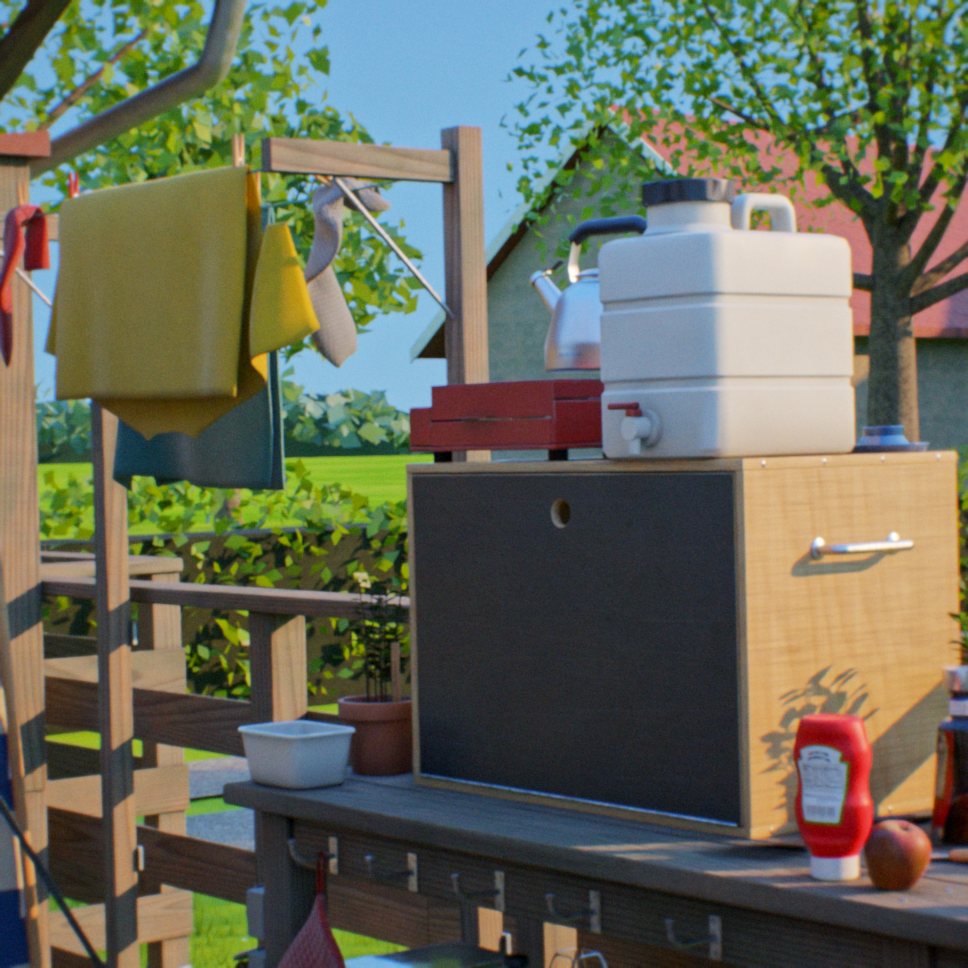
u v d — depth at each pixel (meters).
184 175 3.334
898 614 2.582
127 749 4.114
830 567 2.513
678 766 2.522
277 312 3.191
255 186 3.228
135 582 4.277
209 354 3.264
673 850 2.391
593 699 2.628
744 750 2.442
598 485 2.610
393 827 2.664
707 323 2.460
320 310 3.491
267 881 2.929
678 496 2.508
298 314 3.193
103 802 4.124
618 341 2.558
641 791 2.570
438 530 2.843
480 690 2.788
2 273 3.672
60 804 4.980
